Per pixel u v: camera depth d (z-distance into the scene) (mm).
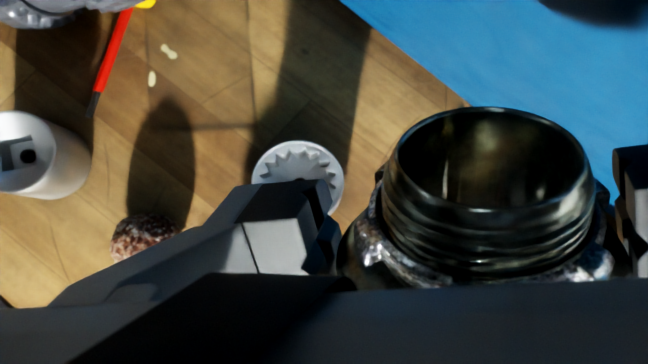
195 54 387
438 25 281
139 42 388
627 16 119
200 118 382
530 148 88
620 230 95
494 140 91
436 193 97
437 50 318
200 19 389
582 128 264
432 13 272
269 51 386
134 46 388
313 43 387
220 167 378
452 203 73
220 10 390
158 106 383
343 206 375
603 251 78
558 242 75
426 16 282
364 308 52
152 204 376
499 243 73
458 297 51
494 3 216
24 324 60
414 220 76
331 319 51
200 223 375
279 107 382
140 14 390
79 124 382
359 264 89
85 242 374
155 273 83
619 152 89
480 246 73
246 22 389
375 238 82
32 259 373
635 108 208
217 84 384
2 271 372
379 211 87
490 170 94
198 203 376
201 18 389
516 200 96
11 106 384
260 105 383
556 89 245
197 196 376
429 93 383
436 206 74
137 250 339
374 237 83
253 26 388
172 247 88
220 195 376
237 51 387
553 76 236
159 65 386
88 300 77
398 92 383
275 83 384
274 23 389
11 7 340
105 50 387
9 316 63
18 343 57
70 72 386
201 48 387
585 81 218
